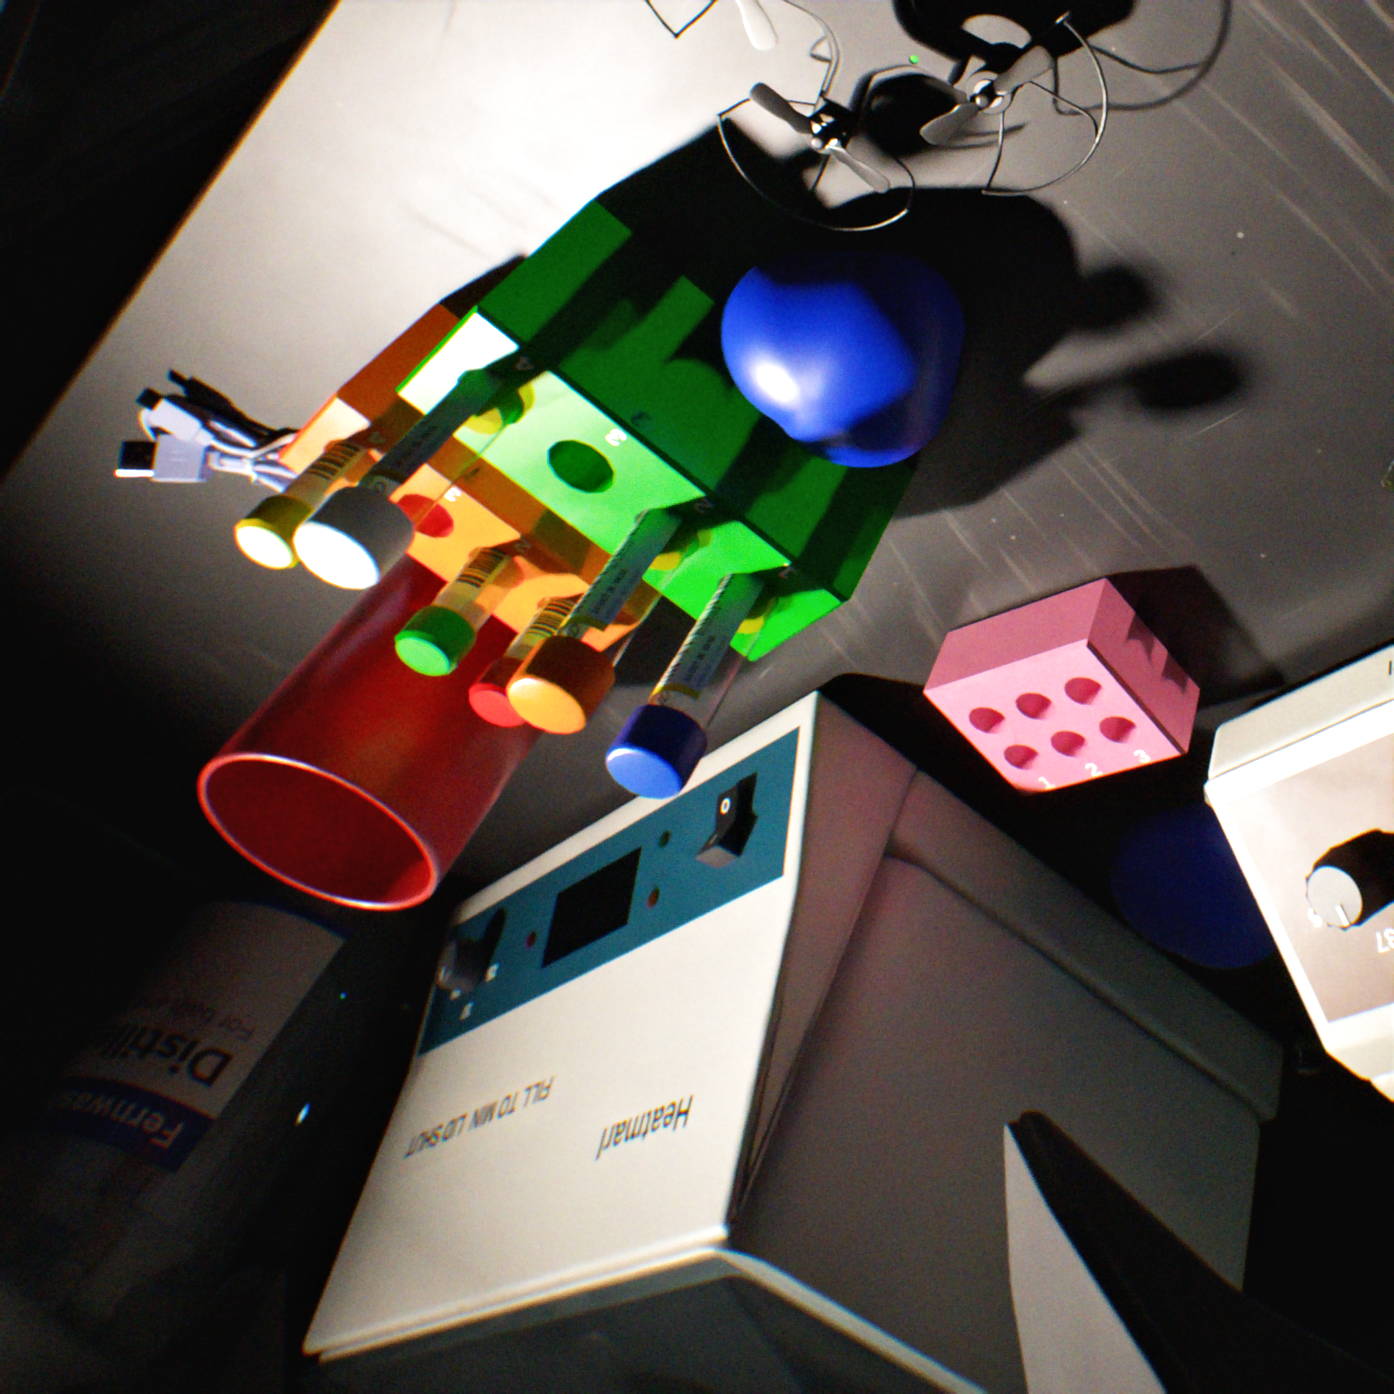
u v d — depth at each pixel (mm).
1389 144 345
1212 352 391
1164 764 499
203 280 448
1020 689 443
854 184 381
